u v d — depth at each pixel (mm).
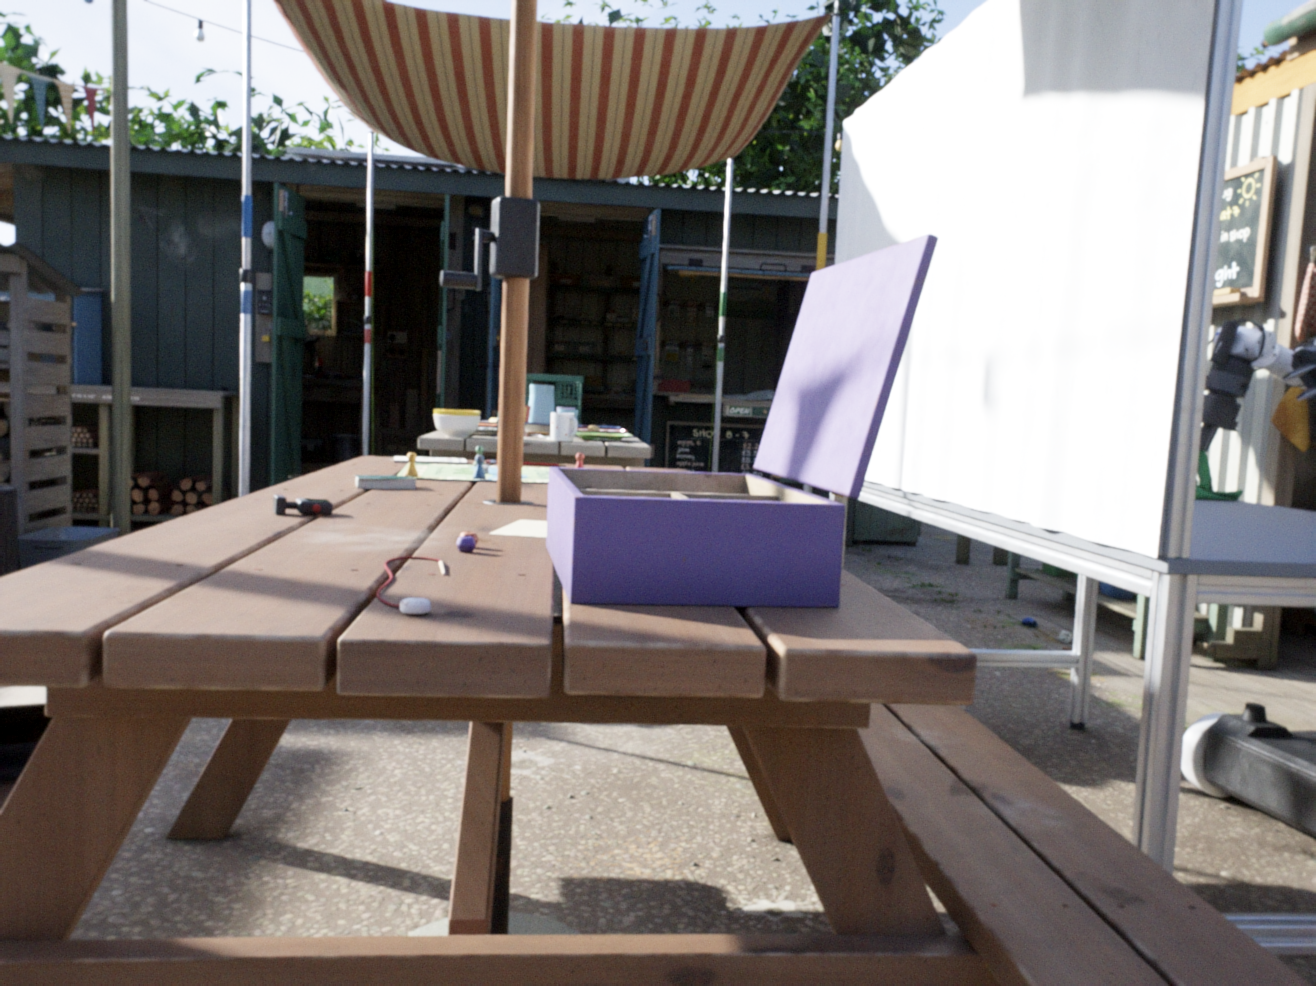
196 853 2148
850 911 1080
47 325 6200
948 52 2303
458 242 6717
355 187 6423
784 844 2313
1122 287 1586
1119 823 2532
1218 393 2596
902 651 771
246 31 3229
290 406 6463
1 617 747
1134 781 2827
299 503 1361
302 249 6594
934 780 1418
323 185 6410
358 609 851
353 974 999
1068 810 1336
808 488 3506
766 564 902
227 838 2222
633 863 2185
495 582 961
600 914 1968
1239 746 2588
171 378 6652
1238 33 1425
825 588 912
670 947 1037
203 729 2889
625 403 9062
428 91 3731
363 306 9160
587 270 9325
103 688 956
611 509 877
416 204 6696
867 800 1071
